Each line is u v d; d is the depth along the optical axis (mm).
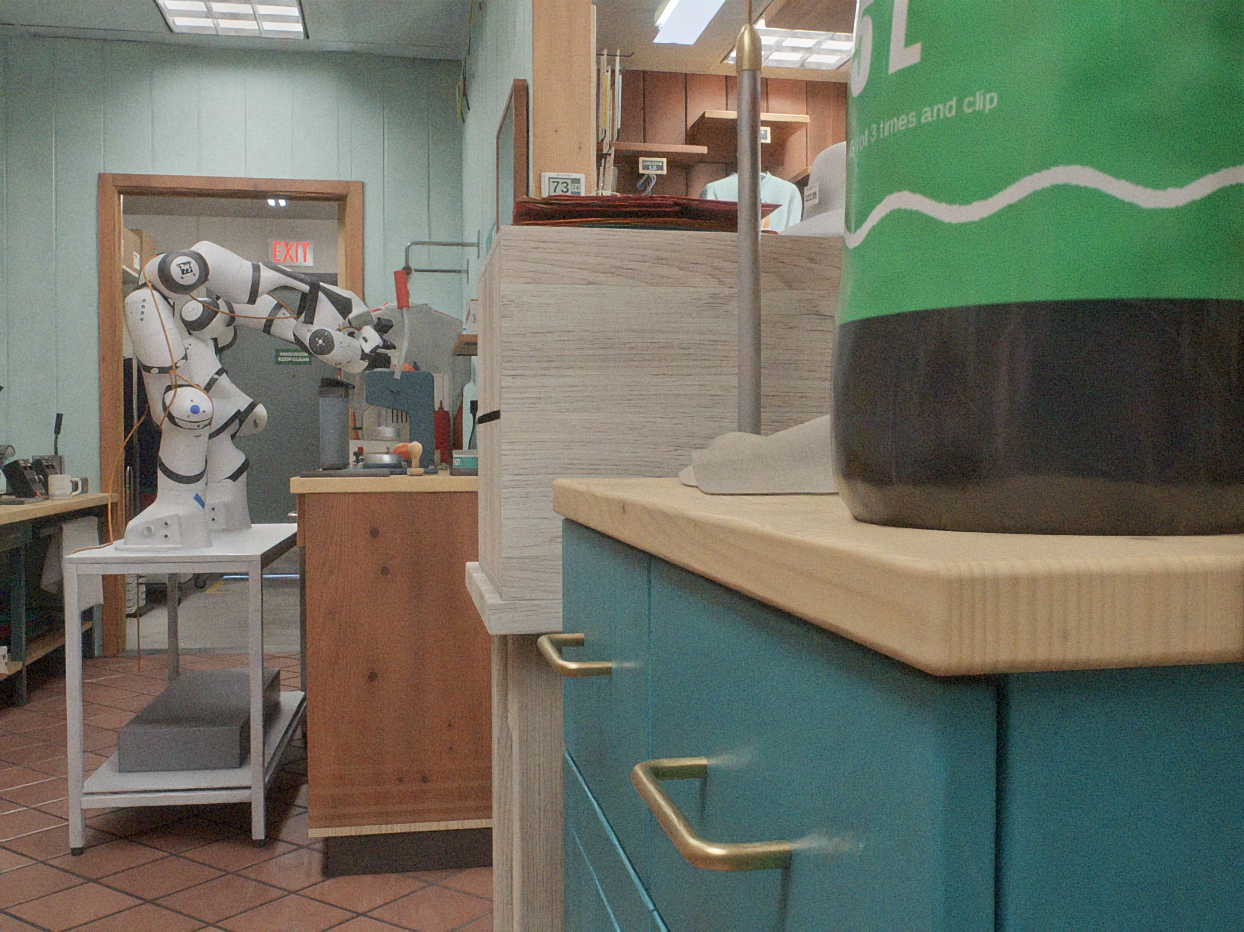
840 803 381
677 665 605
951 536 377
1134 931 322
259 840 2746
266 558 2838
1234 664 326
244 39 5216
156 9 4832
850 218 445
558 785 1182
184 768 2854
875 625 332
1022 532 385
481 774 2614
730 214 1258
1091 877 319
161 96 5263
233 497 3504
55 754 3573
